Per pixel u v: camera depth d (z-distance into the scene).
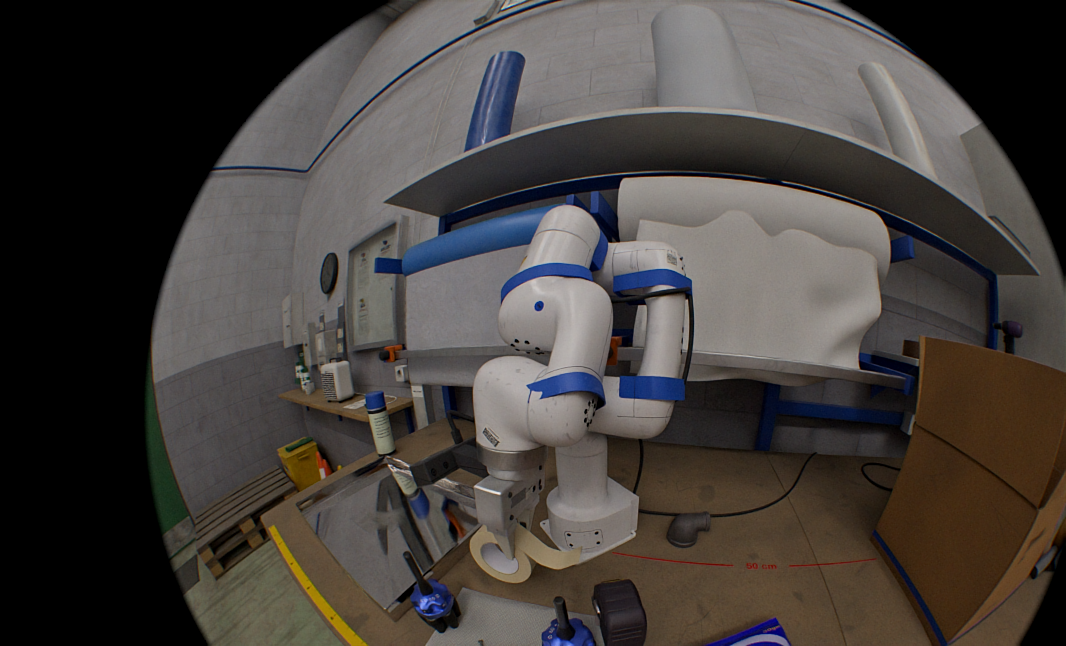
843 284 0.415
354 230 1.019
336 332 1.268
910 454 0.310
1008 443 0.098
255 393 1.177
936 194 0.241
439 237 0.644
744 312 0.480
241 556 0.567
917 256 0.515
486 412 0.251
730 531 0.478
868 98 0.296
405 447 0.779
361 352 1.228
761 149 0.434
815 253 0.408
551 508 0.437
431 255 0.646
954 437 0.206
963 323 0.499
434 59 0.540
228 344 0.786
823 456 0.749
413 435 0.878
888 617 0.210
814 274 0.420
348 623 0.204
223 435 0.790
